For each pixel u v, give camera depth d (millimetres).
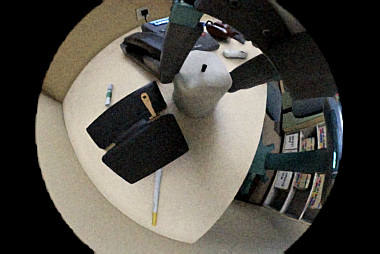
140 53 147
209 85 74
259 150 655
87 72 147
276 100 531
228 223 218
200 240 109
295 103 357
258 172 612
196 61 89
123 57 166
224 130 147
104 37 136
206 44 169
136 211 101
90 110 126
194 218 109
